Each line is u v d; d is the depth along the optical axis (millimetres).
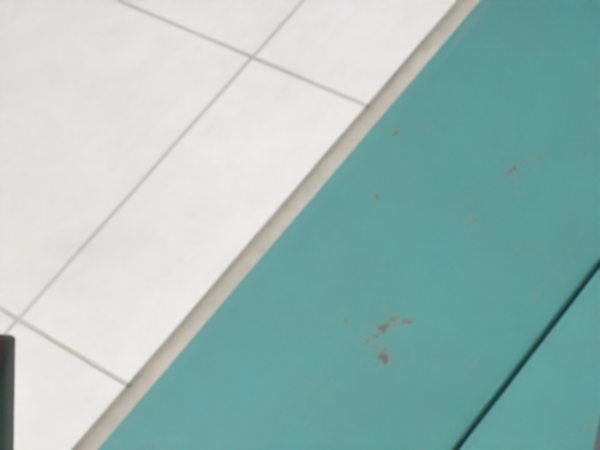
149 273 836
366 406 747
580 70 816
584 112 801
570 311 743
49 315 840
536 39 835
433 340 756
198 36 917
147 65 916
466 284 767
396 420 739
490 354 743
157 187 866
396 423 738
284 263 805
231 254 827
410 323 765
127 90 910
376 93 857
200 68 903
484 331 751
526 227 775
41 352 828
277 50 894
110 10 949
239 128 871
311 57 884
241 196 846
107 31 940
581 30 830
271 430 755
